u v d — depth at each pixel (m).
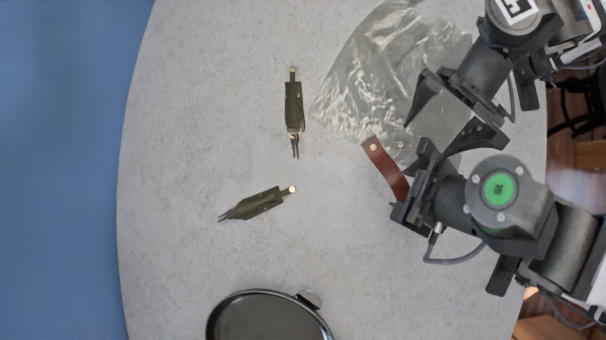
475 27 0.556
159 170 0.541
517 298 0.536
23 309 0.174
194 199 0.539
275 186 0.536
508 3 0.172
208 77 0.548
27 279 0.209
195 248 0.535
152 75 0.549
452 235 0.539
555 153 1.444
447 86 0.292
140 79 0.548
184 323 0.527
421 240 0.538
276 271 0.535
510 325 0.533
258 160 0.543
